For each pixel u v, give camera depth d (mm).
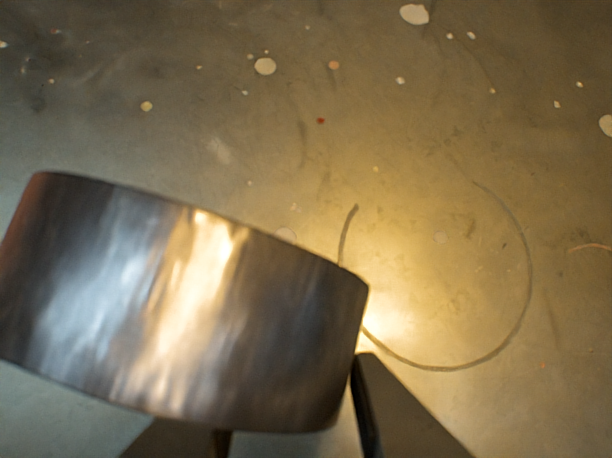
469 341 180
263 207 184
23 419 152
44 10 196
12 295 68
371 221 188
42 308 65
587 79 224
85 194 71
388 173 194
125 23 199
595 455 174
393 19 217
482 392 175
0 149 176
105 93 188
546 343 183
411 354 176
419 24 218
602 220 202
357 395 104
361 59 208
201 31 202
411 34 215
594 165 210
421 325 179
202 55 199
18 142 178
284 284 76
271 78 200
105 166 180
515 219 195
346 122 198
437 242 189
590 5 237
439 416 171
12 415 152
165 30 200
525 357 181
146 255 68
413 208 192
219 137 189
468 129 205
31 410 153
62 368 62
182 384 65
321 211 186
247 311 72
